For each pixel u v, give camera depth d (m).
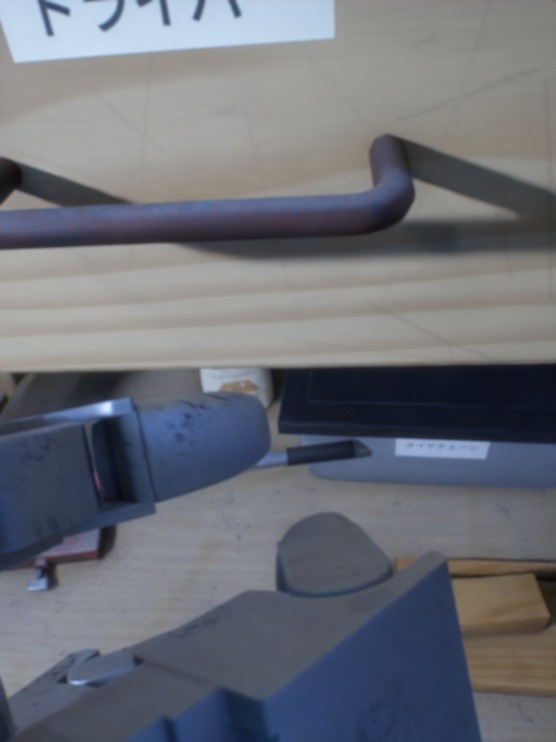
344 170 0.149
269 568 0.645
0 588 0.650
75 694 0.118
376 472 0.702
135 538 0.687
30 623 0.616
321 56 0.132
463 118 0.139
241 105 0.140
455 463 0.670
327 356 0.190
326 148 0.146
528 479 0.677
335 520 0.106
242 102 0.139
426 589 0.070
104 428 0.137
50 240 0.124
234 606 0.073
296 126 0.142
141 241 0.124
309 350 0.189
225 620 0.069
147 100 0.140
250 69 0.134
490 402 0.628
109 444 0.136
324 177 0.151
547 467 0.656
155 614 0.614
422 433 0.621
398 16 0.125
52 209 0.124
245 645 0.061
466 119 0.139
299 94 0.137
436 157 0.145
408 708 0.064
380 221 0.118
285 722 0.051
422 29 0.127
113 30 0.130
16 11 0.129
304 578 0.077
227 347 0.190
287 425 0.639
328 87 0.136
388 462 0.684
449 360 0.188
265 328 0.184
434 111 0.138
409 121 0.140
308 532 0.103
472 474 0.683
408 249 0.163
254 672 0.055
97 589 0.641
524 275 0.166
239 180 0.152
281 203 0.118
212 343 0.190
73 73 0.137
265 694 0.051
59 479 0.111
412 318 0.178
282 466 0.752
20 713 0.114
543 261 0.163
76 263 0.172
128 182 0.155
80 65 0.136
